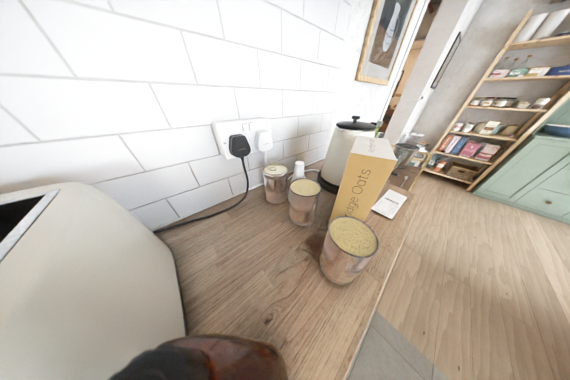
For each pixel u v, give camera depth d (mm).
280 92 389
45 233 107
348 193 263
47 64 166
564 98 1352
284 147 499
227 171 390
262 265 267
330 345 184
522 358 739
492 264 1158
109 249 133
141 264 164
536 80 1572
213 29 246
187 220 356
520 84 1647
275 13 297
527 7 1464
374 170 219
